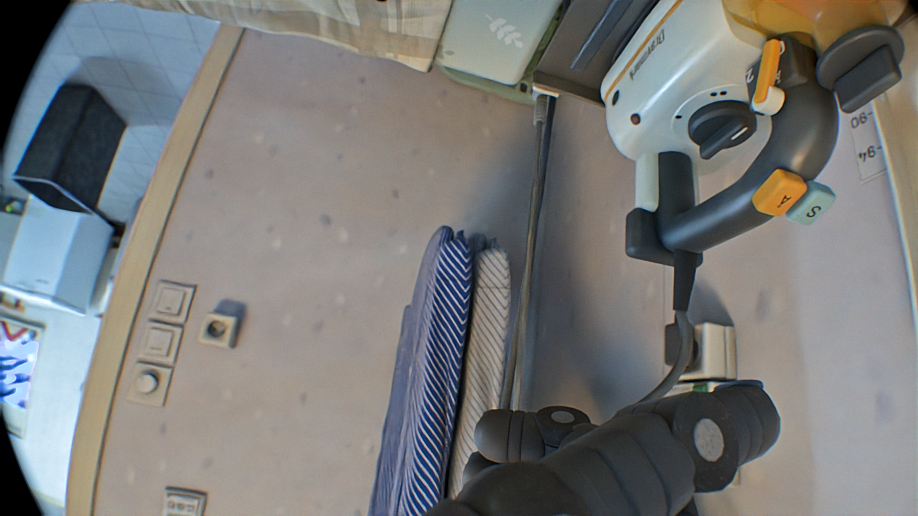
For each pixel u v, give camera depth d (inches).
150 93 68.53
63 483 117.48
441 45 13.06
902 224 12.04
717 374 18.98
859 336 14.13
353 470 37.29
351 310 40.71
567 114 48.29
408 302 42.43
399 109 47.55
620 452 3.51
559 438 5.95
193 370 35.57
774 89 7.86
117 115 75.12
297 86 44.83
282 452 36.03
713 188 23.26
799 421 15.77
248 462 35.05
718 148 10.81
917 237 12.10
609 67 13.50
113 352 33.55
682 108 10.72
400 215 44.47
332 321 39.98
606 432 3.81
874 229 14.21
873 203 14.37
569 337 37.03
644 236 12.09
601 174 37.13
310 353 38.74
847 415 13.95
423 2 11.47
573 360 35.49
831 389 14.78
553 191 47.91
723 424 4.08
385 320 41.37
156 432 33.48
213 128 41.17
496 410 6.58
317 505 35.73
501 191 48.55
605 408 29.52
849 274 14.93
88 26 52.52
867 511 12.33
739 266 20.48
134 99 70.29
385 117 46.82
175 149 39.15
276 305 38.92
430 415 20.92
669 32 10.03
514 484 3.09
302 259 40.61
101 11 50.04
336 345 39.55
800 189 7.78
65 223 117.00
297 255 40.57
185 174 39.33
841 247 15.43
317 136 44.08
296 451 36.37
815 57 7.95
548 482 3.14
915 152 12.72
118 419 32.80
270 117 43.15
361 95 46.68
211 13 12.15
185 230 38.15
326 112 45.02
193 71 62.83
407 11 11.78
